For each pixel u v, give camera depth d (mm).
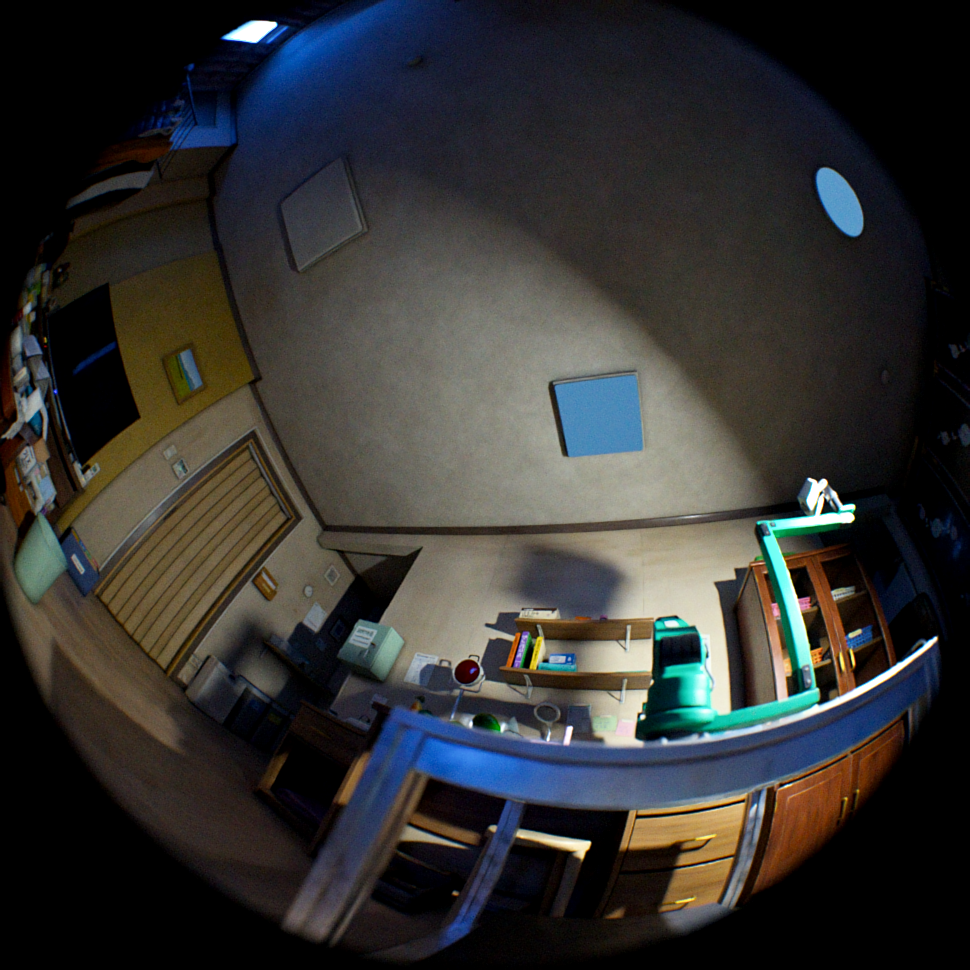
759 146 607
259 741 1571
